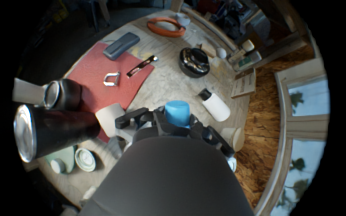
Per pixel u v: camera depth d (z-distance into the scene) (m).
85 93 0.205
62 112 0.088
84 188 0.140
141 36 0.297
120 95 0.244
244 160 0.287
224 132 0.315
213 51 0.374
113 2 1.066
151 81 0.282
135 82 0.263
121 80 0.251
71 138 0.094
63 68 0.798
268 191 0.099
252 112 0.405
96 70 0.225
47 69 0.614
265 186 0.125
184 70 0.270
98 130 0.198
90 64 0.219
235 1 0.727
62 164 0.113
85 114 0.160
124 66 0.259
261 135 0.278
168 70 0.306
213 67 0.386
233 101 0.397
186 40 0.366
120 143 0.224
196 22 0.444
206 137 0.109
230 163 0.193
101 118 0.150
